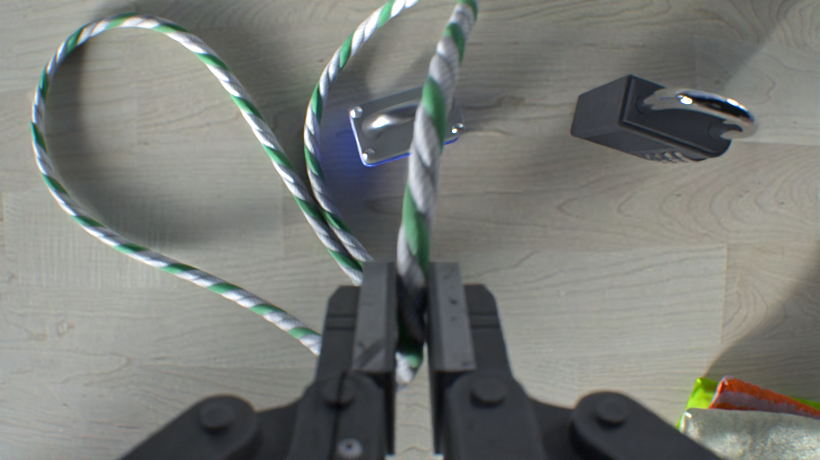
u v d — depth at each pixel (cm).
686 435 7.8
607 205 26.2
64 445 26.0
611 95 21.3
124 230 25.3
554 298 26.4
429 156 11.8
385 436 9.9
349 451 7.7
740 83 26.0
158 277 25.5
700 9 25.7
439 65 12.7
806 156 26.5
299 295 25.9
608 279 26.4
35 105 24.0
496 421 8.3
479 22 25.3
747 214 26.5
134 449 7.6
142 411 26.0
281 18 24.9
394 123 18.8
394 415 10.1
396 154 22.3
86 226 24.6
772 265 26.8
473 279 26.2
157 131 25.0
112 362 25.7
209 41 24.8
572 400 26.8
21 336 25.4
